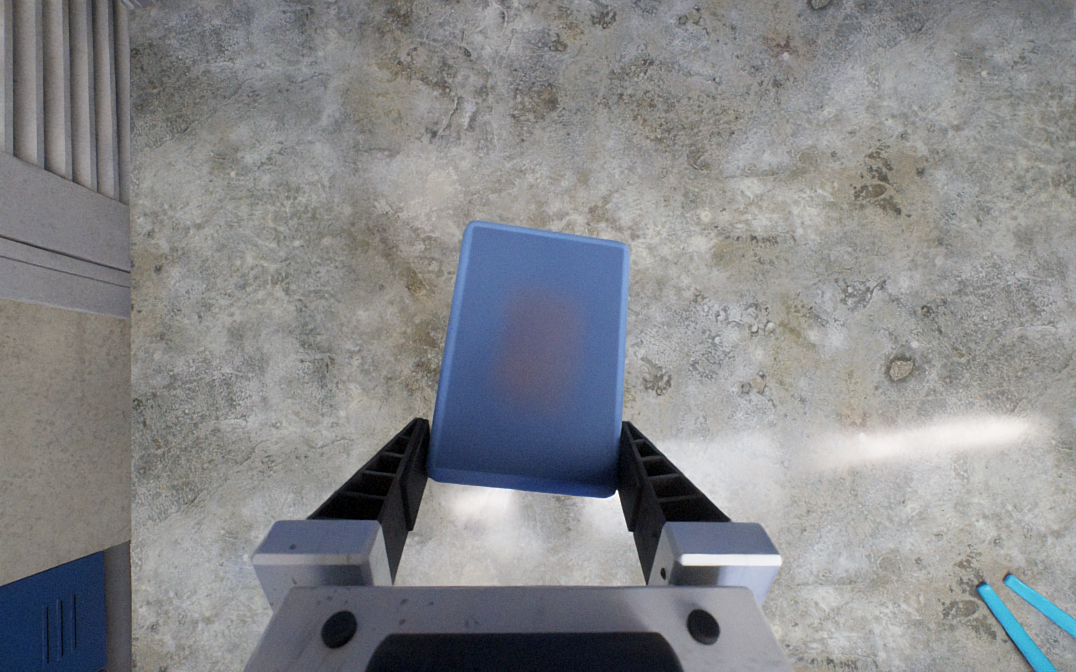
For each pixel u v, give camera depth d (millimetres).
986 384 459
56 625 982
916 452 454
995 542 441
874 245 480
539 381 144
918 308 471
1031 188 480
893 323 470
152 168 530
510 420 140
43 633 955
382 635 77
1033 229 475
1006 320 465
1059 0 503
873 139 494
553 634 72
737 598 86
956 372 461
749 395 468
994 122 490
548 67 522
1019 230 475
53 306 535
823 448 458
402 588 85
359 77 531
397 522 118
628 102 512
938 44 504
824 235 484
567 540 459
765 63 510
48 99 577
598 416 144
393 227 507
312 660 73
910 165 489
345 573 92
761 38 514
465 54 529
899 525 447
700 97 509
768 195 492
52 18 595
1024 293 468
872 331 470
